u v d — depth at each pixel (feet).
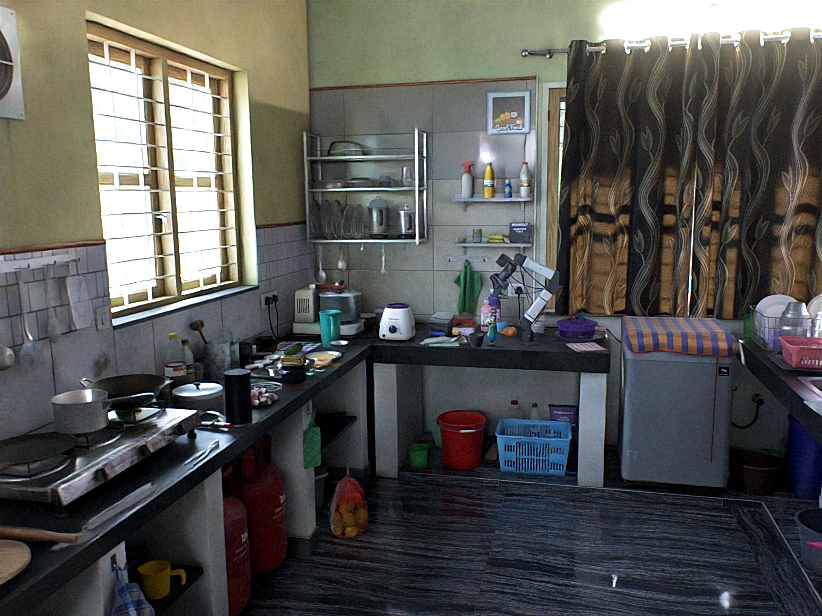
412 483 13.530
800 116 12.958
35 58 7.688
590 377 12.604
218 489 7.983
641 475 12.635
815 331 11.896
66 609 6.159
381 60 14.929
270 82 13.465
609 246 14.023
